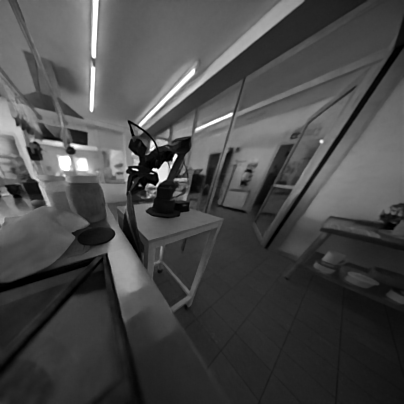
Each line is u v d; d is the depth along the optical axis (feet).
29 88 7.268
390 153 3.171
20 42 4.745
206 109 8.867
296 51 4.173
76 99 8.175
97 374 0.450
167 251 5.427
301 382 1.978
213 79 5.632
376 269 3.295
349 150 3.653
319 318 2.923
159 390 0.327
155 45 4.703
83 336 0.556
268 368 2.115
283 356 2.267
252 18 3.836
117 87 6.966
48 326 0.589
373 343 2.493
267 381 1.977
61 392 0.411
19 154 19.809
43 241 0.757
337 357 2.275
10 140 18.078
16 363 0.471
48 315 0.465
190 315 2.902
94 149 23.138
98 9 3.739
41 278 0.686
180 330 0.458
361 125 3.402
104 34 4.391
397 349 2.413
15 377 0.438
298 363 2.185
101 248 0.965
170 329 0.460
